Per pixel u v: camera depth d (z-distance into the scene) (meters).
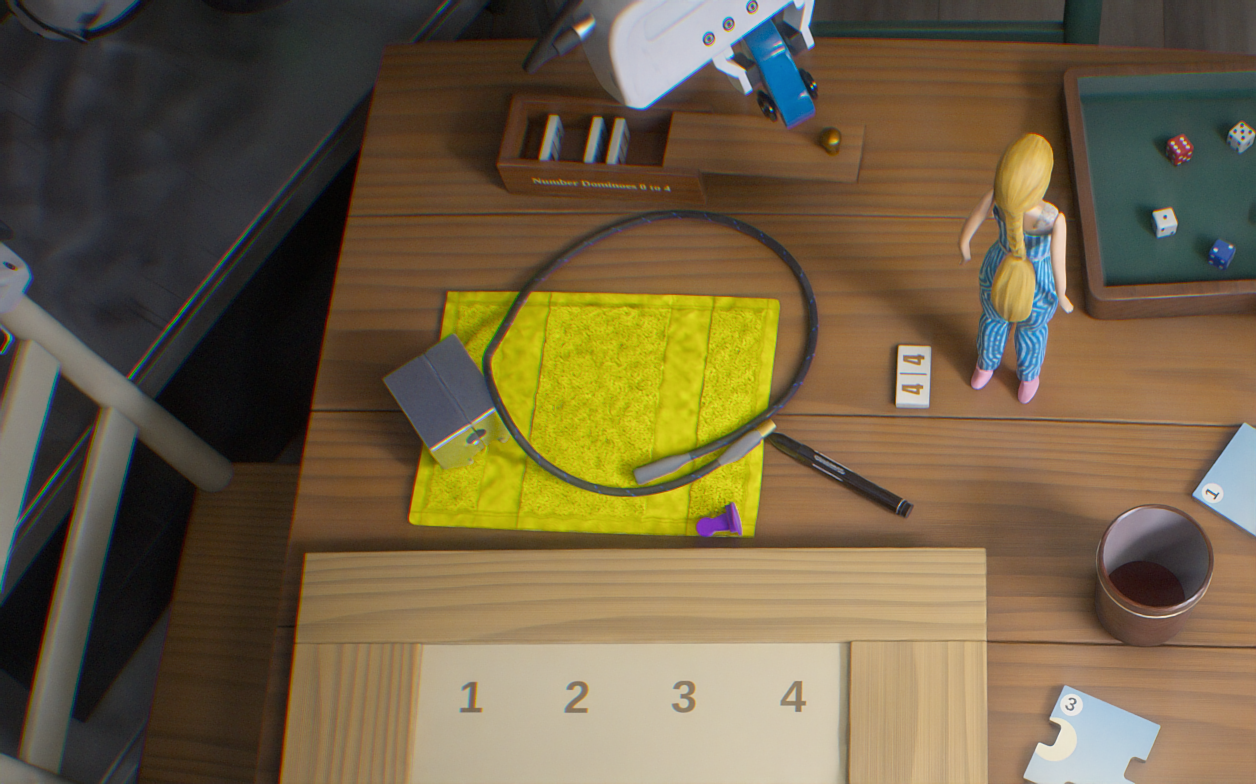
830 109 1.281
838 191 1.259
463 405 1.140
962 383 1.217
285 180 1.445
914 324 1.229
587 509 1.172
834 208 1.255
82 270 1.412
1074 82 1.255
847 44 1.299
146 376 1.406
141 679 1.726
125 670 1.728
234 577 1.457
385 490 1.174
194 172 1.445
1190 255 1.247
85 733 1.706
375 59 1.486
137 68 1.478
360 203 1.241
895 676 1.102
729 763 1.088
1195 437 1.213
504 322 1.197
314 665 1.086
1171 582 1.174
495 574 1.109
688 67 0.949
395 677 1.086
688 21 0.928
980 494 1.193
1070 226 1.259
